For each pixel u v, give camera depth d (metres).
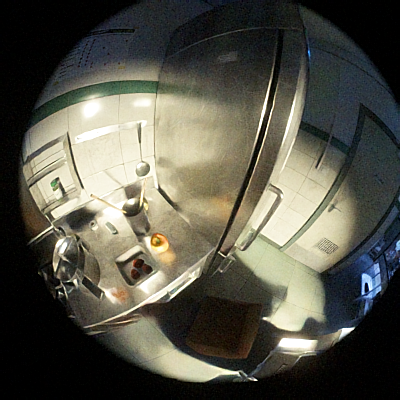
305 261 1.104
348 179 0.595
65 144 0.163
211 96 0.275
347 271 0.734
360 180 0.488
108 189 0.505
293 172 0.995
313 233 0.978
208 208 0.461
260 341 0.294
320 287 0.725
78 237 0.246
